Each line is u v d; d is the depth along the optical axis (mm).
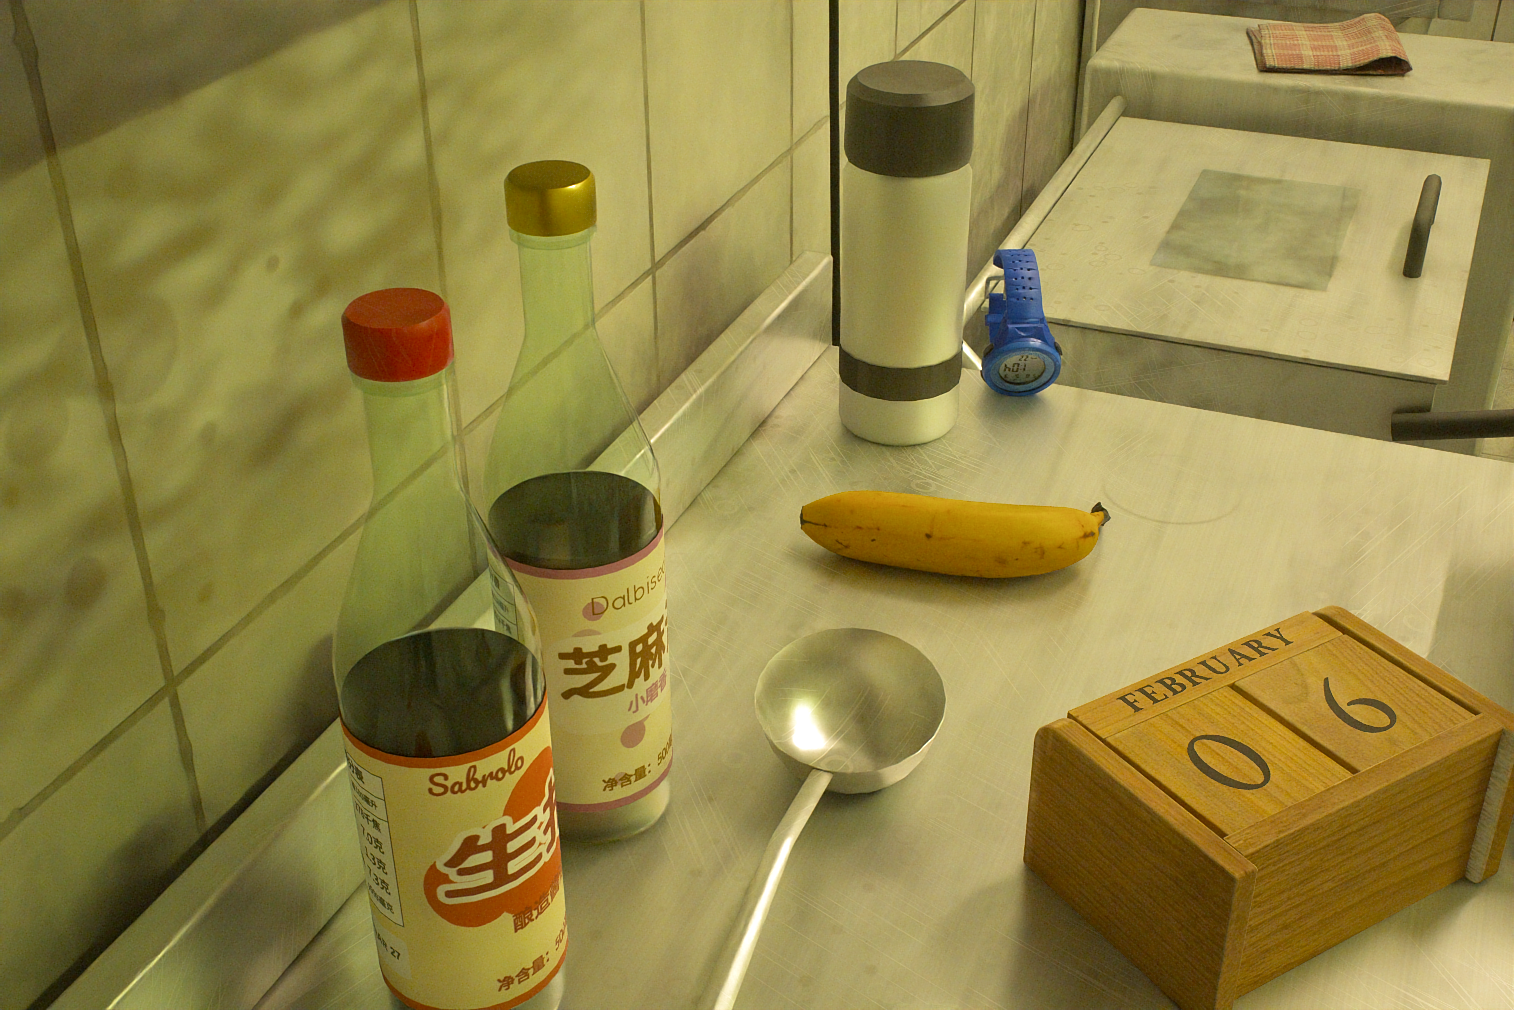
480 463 816
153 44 565
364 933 669
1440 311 1166
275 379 658
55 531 566
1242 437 992
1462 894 682
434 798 554
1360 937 663
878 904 680
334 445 702
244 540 660
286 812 638
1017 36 1574
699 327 1026
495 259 792
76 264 552
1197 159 1413
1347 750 643
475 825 563
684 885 689
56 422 557
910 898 682
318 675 724
